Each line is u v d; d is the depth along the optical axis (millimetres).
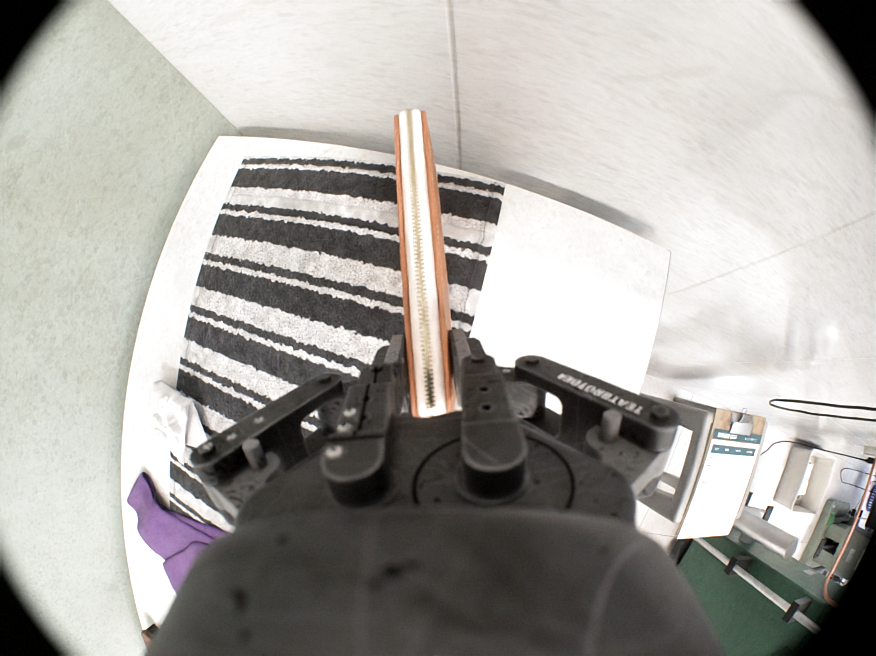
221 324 239
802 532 720
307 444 102
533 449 64
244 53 169
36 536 103
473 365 107
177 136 234
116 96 139
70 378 185
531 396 102
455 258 221
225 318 239
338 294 228
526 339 215
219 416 231
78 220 160
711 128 110
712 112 100
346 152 246
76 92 96
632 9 73
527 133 200
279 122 280
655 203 205
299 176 244
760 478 860
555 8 92
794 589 238
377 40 148
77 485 187
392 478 59
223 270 244
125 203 208
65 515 159
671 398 982
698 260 241
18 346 116
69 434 183
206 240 255
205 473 62
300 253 236
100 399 230
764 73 55
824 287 133
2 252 84
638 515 947
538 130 192
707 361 522
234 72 195
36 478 127
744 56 56
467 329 216
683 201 183
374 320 223
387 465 59
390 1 114
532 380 98
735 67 66
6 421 98
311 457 68
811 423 490
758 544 556
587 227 217
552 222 220
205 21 125
